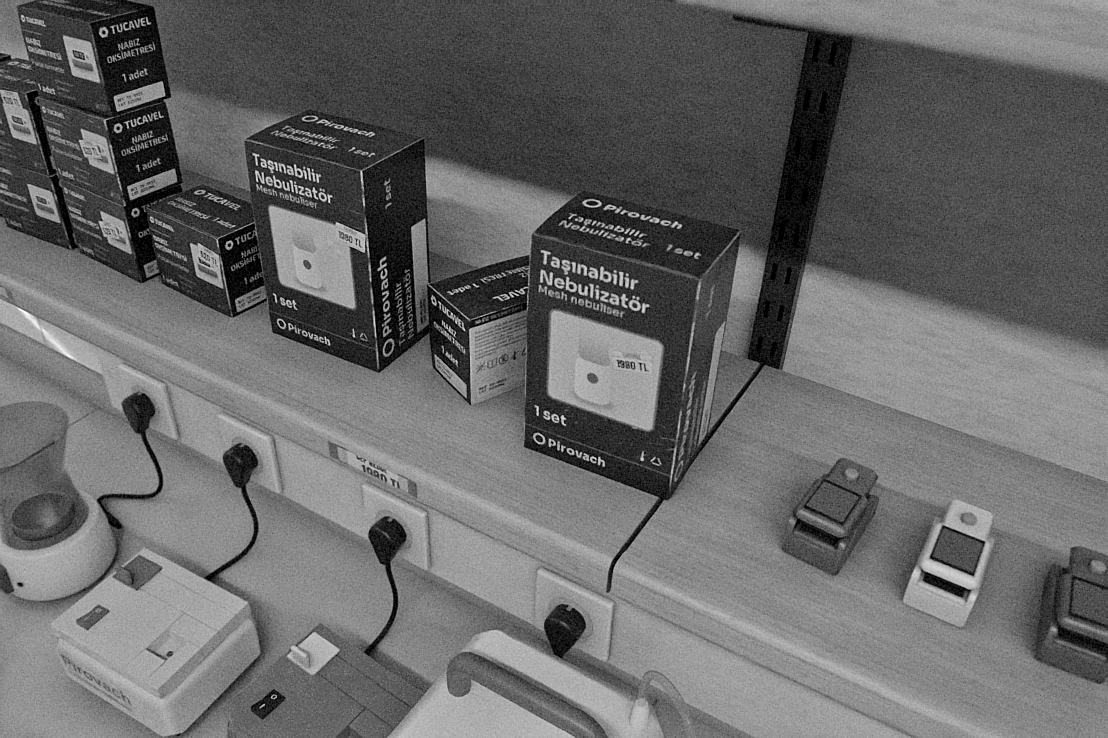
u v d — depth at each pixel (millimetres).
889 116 585
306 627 1051
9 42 1061
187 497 1218
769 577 528
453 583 991
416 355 701
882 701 472
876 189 613
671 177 690
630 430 563
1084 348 590
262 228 664
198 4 865
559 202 756
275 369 679
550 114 719
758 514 571
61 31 676
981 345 626
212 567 1119
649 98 668
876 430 645
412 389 665
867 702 477
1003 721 454
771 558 541
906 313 644
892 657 484
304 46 820
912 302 637
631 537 556
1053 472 614
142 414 1125
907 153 591
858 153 607
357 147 621
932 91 564
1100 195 542
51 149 756
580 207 555
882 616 507
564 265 525
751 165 652
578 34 673
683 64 642
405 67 772
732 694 837
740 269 697
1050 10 288
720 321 559
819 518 519
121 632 923
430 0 726
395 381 672
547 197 760
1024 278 589
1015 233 579
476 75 738
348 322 669
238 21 849
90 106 702
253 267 733
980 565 492
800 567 536
